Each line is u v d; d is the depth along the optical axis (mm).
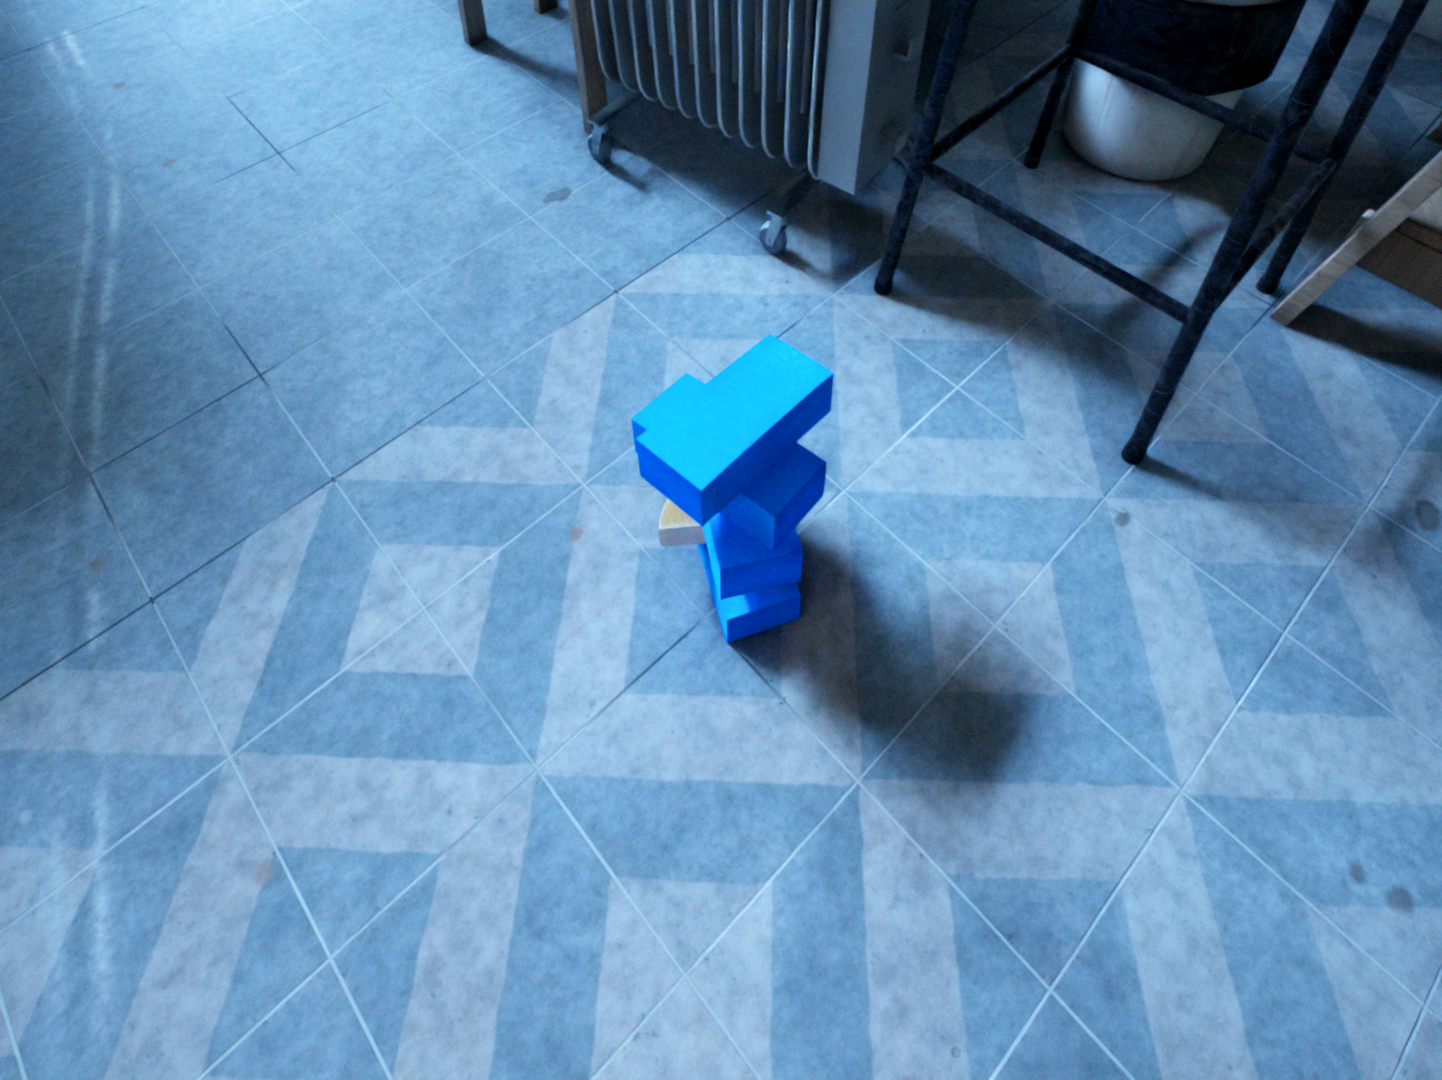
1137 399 955
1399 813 693
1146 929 647
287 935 654
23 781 726
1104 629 792
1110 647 782
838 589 821
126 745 742
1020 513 868
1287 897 658
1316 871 669
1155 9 1004
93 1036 618
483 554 850
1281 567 828
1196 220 1137
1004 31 1435
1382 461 900
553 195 1186
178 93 1360
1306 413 940
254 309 1063
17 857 690
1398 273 952
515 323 1039
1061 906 657
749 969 637
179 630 806
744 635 791
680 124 1283
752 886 670
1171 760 721
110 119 1319
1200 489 882
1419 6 774
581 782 719
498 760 730
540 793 714
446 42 1441
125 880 679
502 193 1191
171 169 1240
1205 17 983
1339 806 697
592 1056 606
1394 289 1054
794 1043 609
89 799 716
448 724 749
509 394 972
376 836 695
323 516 879
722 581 706
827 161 996
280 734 746
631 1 1035
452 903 666
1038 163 1203
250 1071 604
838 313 1040
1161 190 1176
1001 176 1198
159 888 675
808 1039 610
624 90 1342
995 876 671
